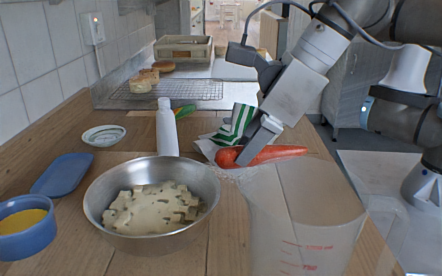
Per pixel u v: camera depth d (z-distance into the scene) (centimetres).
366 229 45.0
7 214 44.0
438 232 55.1
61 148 67.9
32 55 63.4
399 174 72.5
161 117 57.3
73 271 38.2
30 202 45.3
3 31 54.9
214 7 1271.3
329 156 64.8
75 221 46.5
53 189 53.0
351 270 38.4
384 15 42.4
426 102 58.2
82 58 86.1
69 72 78.9
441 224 57.0
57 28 72.9
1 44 54.4
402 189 65.0
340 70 247.9
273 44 398.9
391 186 68.1
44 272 38.1
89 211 37.4
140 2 113.3
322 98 293.1
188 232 35.6
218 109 90.3
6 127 55.9
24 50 60.8
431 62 239.7
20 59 59.6
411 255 50.4
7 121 56.1
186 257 40.4
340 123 260.9
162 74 126.4
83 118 82.8
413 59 59.1
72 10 80.0
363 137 277.0
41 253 40.8
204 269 38.7
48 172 57.2
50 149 66.9
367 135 280.8
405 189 63.6
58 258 40.1
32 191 51.5
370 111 64.6
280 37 371.5
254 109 75.4
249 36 859.1
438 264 48.7
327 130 290.8
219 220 46.9
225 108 90.7
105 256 40.4
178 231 33.7
